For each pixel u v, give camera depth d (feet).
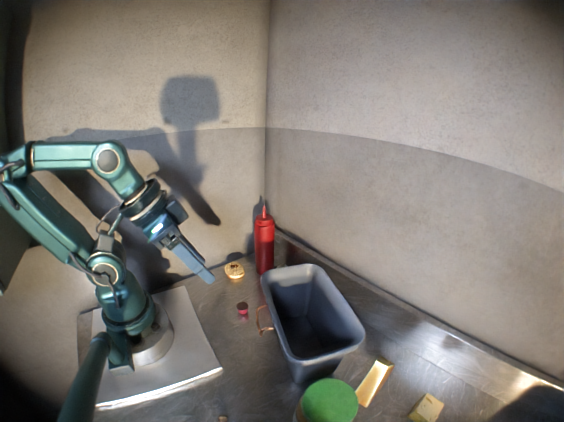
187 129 1.589
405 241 1.262
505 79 0.596
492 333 0.836
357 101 1.287
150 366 1.019
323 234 1.809
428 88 0.928
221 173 1.924
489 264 0.858
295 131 1.775
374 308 1.434
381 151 1.257
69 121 0.960
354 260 1.615
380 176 1.306
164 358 1.100
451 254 1.036
